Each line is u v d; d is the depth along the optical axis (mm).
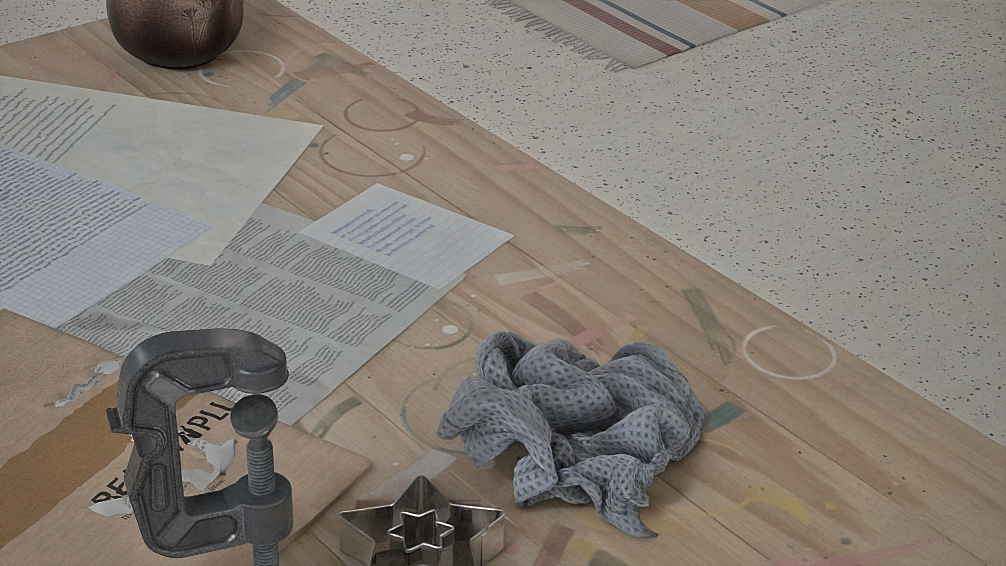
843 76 3166
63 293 1105
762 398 1033
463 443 944
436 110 1338
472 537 882
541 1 3402
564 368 976
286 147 1278
